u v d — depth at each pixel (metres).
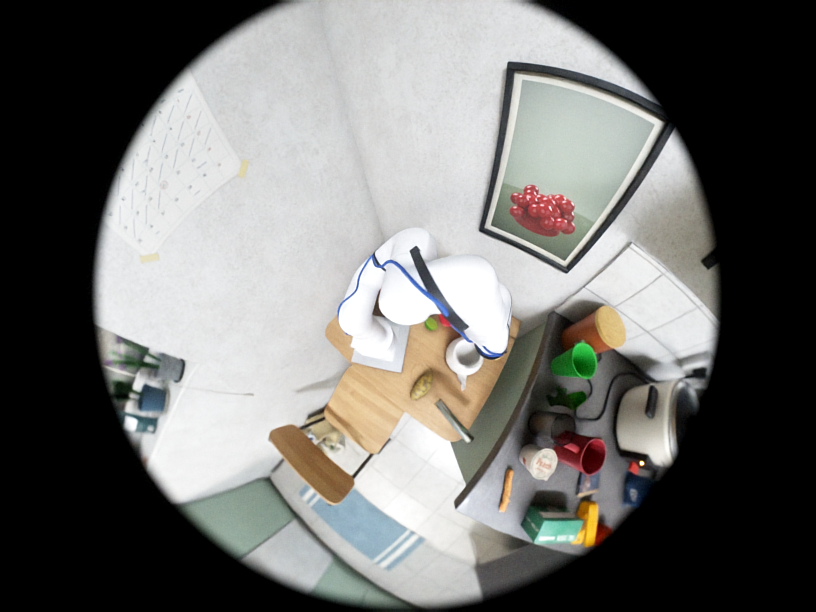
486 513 0.175
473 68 0.129
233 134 0.158
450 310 0.164
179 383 0.222
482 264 0.159
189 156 0.112
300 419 0.846
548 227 0.269
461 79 0.154
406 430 0.972
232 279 0.306
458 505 0.200
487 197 0.311
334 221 0.507
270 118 0.194
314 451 0.435
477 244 0.454
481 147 0.244
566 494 0.145
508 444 0.258
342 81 0.231
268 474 0.718
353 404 0.725
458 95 0.181
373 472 0.815
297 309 0.542
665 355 0.144
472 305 0.158
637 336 0.210
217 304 0.287
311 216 0.429
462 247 0.503
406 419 1.014
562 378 0.305
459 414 0.435
